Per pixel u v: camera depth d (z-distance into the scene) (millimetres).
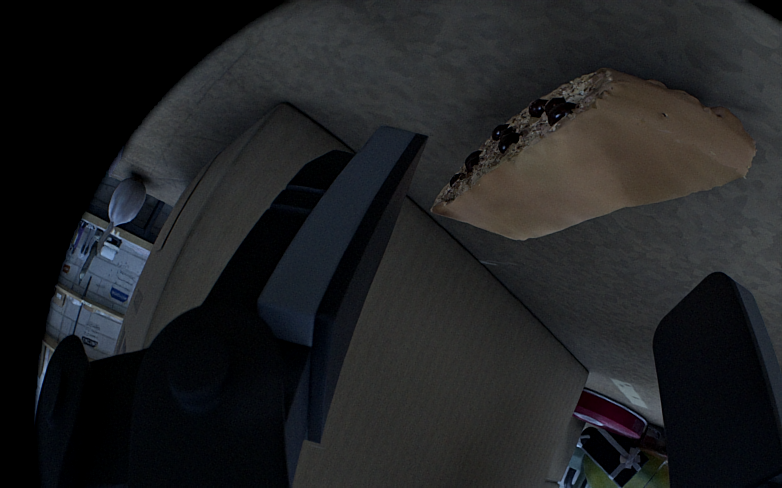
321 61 71
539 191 77
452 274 200
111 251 1190
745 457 53
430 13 51
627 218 121
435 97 89
